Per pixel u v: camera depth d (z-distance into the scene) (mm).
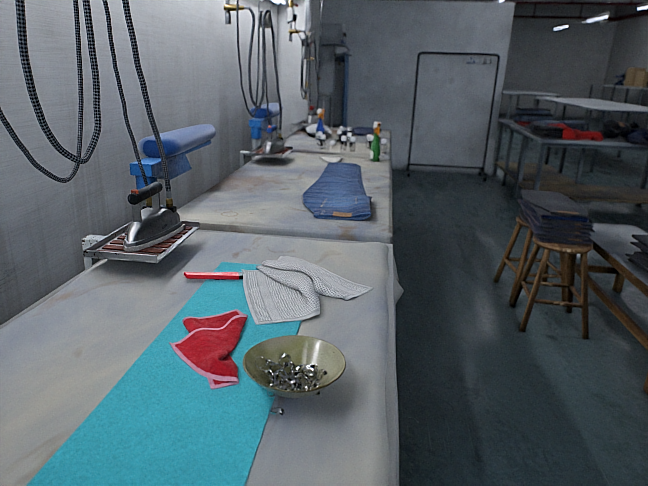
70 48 1709
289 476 689
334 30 6298
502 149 9688
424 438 2028
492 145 7127
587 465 1922
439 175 7103
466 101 6989
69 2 1688
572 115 17411
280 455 725
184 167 2035
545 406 2251
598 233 3177
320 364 899
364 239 1718
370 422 781
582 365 2579
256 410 812
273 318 1102
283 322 1092
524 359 2613
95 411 798
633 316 3125
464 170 7283
